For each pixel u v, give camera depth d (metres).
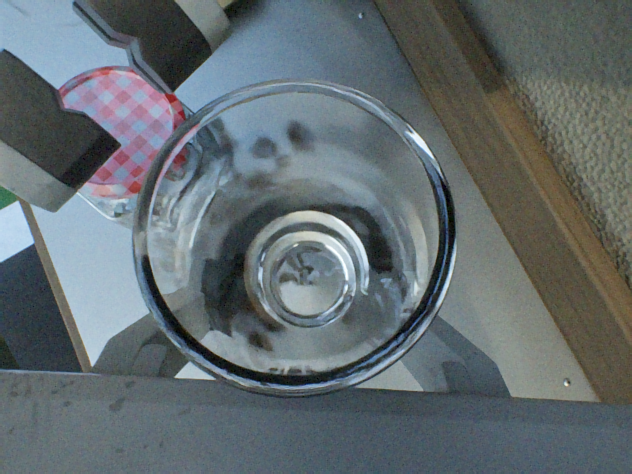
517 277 0.311
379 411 0.073
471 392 0.087
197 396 0.072
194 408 0.070
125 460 0.062
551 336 0.304
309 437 0.068
